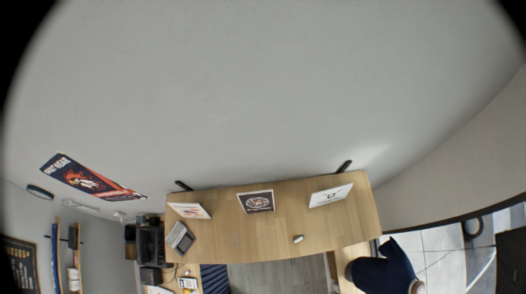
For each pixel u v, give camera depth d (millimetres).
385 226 1224
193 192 736
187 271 1063
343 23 171
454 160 536
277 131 432
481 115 322
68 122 181
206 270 1271
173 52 180
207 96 285
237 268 1899
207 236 661
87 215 1094
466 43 120
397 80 274
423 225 812
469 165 441
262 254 637
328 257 1844
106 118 240
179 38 162
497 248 242
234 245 650
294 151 546
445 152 592
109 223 1452
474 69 170
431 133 501
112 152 355
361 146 564
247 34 184
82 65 107
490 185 320
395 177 1072
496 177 285
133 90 213
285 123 404
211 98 292
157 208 1048
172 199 720
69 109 157
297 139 480
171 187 695
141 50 152
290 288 1804
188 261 613
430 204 730
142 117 283
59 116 149
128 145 352
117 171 462
